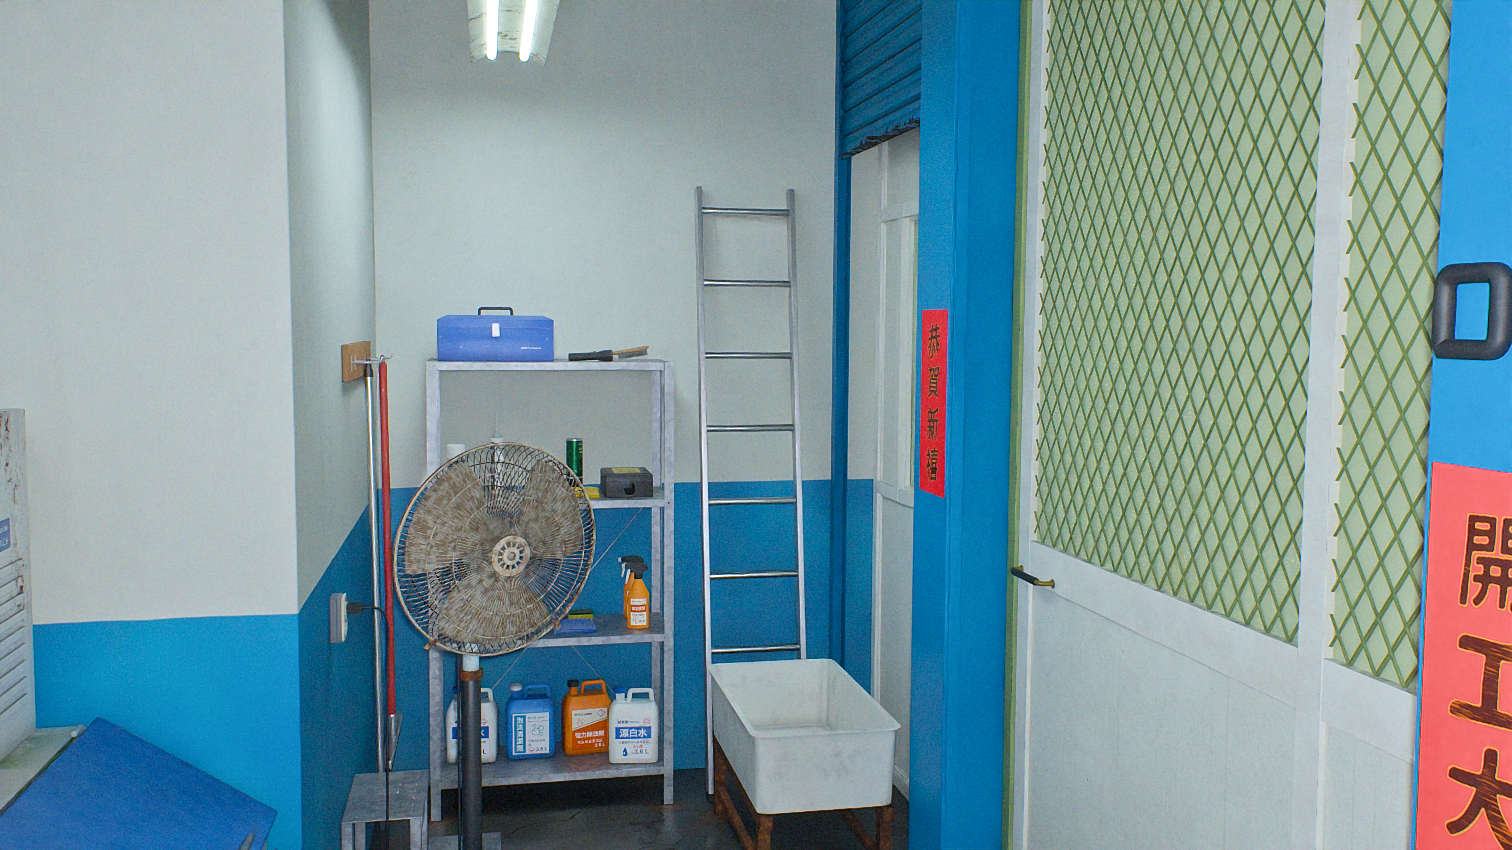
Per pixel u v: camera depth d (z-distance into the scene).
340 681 3.712
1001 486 3.865
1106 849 3.326
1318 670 2.452
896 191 5.185
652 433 5.244
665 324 5.224
